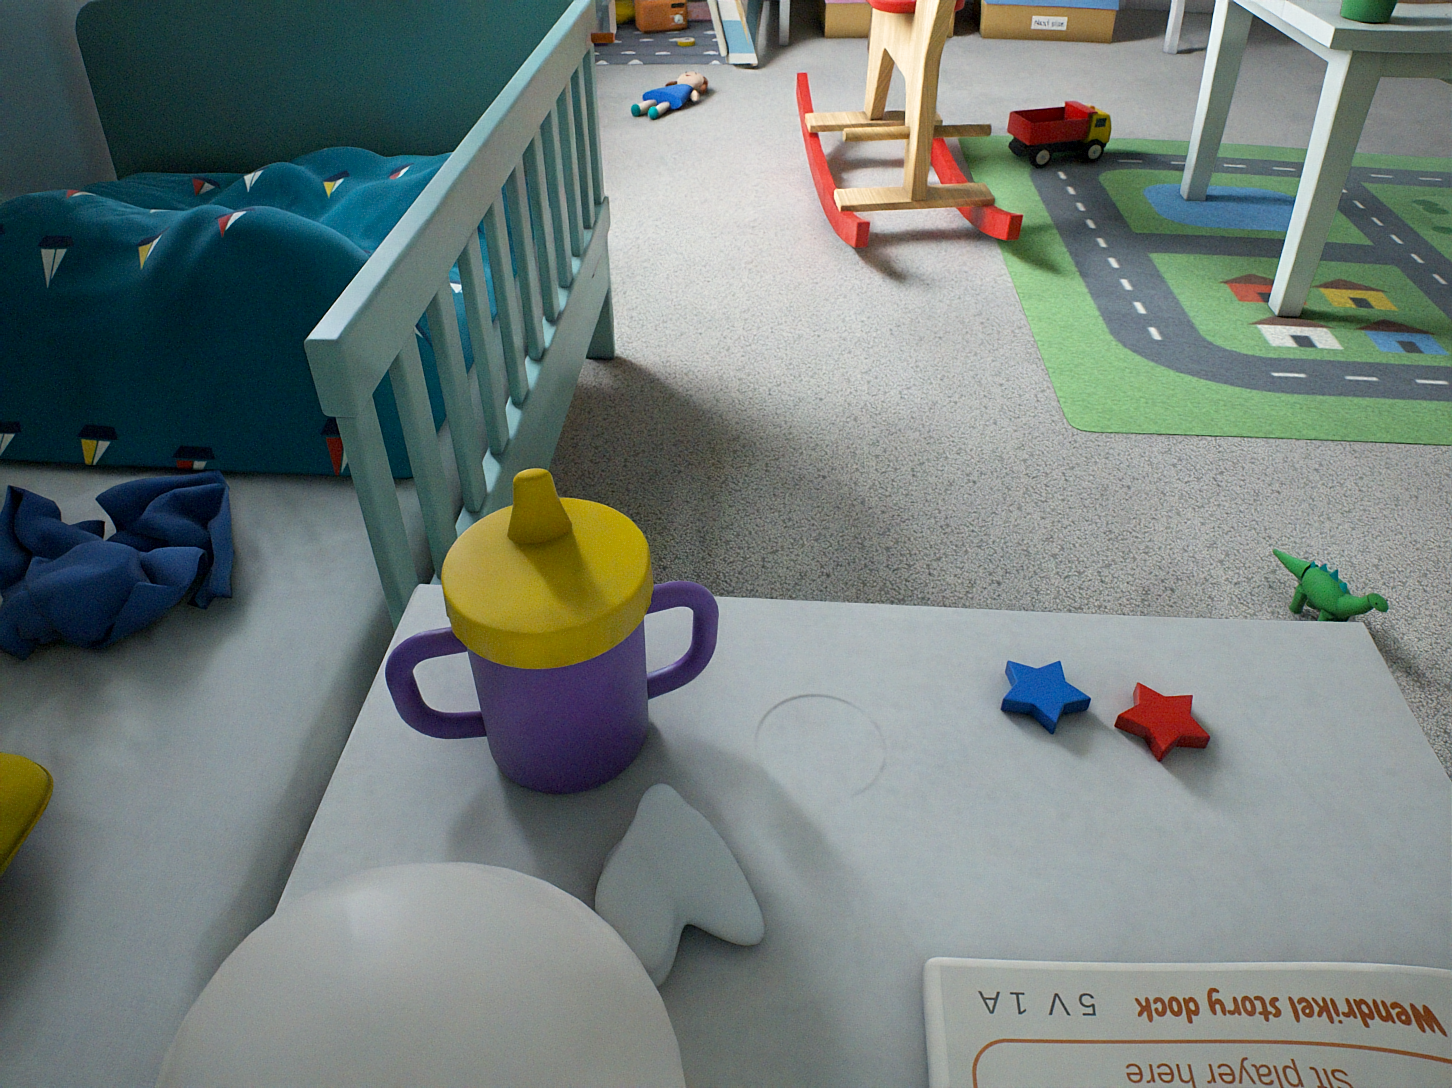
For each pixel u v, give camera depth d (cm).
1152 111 262.4
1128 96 273.0
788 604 46.1
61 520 78.5
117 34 139.2
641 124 260.8
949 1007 30.2
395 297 62.5
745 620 45.3
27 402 92.8
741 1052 30.5
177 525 78.1
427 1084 18.9
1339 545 123.5
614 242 202.0
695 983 32.3
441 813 37.7
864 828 36.7
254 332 89.4
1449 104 273.6
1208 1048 28.6
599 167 134.5
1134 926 33.3
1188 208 208.3
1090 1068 28.4
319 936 21.6
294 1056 19.2
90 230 95.3
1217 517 128.6
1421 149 242.6
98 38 139.7
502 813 37.6
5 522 75.3
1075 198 213.1
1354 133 149.7
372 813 37.7
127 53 140.8
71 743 65.8
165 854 59.5
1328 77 149.3
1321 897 33.6
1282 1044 28.5
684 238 202.8
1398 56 143.1
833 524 129.4
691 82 276.3
